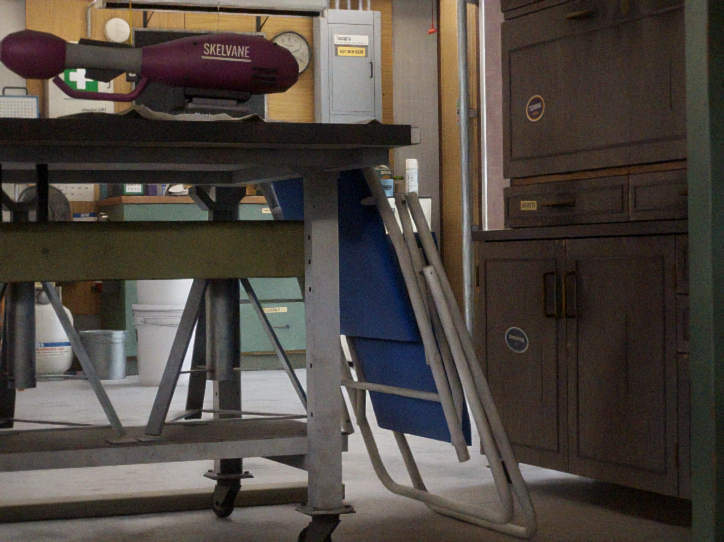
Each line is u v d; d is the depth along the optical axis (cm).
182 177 345.3
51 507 363.9
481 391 318.7
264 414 321.6
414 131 277.9
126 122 258.8
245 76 289.5
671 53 336.9
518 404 398.8
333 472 309.0
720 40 160.9
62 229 293.8
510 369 402.3
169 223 301.2
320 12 888.6
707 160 160.7
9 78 874.6
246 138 266.3
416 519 357.6
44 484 424.1
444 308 309.9
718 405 160.7
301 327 875.8
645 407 347.1
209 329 316.8
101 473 445.3
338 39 927.8
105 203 869.3
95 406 661.1
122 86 893.2
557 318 380.8
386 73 951.9
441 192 965.6
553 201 375.9
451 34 928.1
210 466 457.7
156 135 260.6
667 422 339.6
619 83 355.4
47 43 282.7
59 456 294.5
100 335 813.8
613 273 358.0
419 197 901.1
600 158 363.2
